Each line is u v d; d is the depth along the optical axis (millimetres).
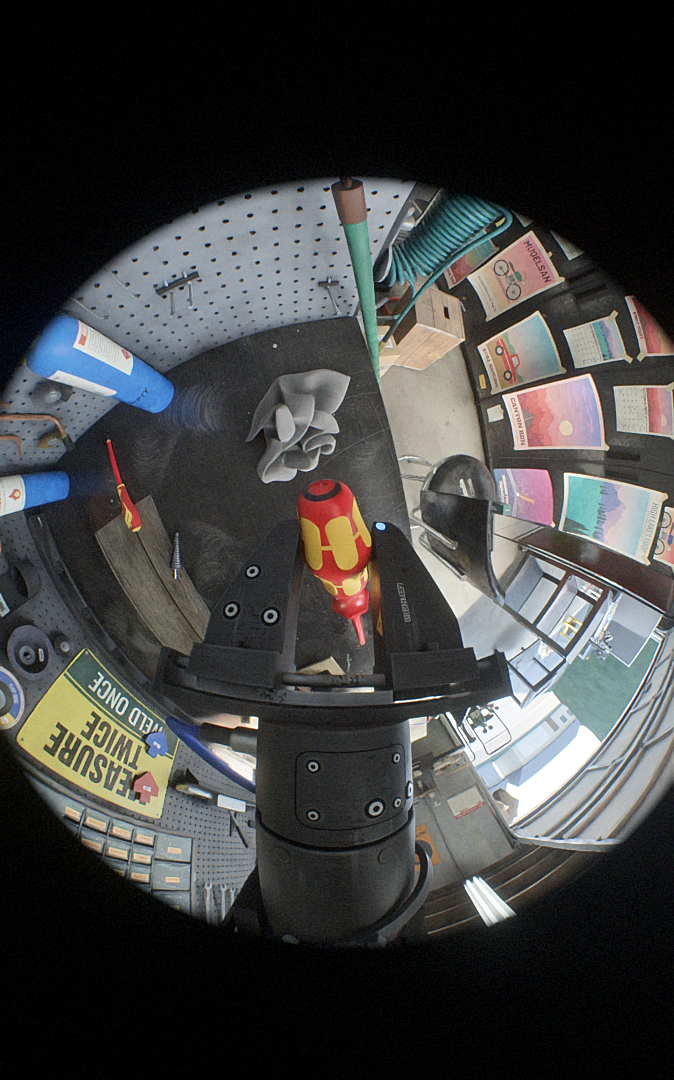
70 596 262
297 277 128
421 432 1245
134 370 129
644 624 1761
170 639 421
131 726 315
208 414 277
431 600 88
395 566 97
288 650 81
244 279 104
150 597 370
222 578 401
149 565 346
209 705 55
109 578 323
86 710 206
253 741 56
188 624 419
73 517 242
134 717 342
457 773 1760
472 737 1902
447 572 1744
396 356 785
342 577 102
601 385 358
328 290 162
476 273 420
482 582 459
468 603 1974
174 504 321
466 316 749
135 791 190
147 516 310
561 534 1305
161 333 126
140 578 348
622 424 360
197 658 59
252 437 299
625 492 475
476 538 398
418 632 79
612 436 437
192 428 278
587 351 313
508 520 1701
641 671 2415
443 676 63
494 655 75
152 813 180
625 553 547
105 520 279
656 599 435
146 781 237
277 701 61
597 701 3983
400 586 91
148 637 404
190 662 58
